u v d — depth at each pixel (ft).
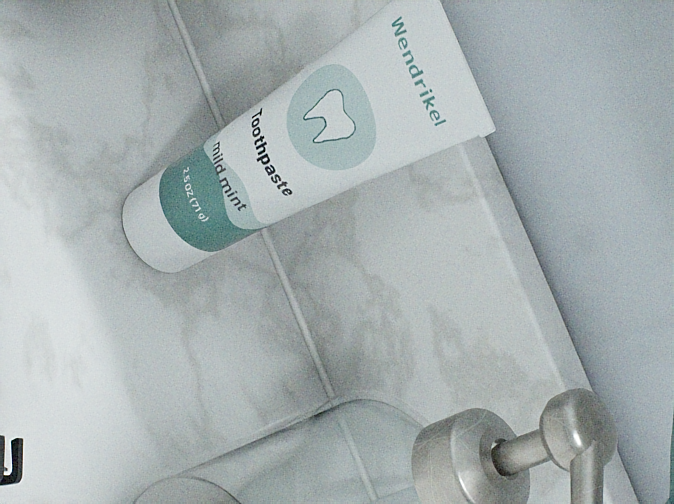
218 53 2.034
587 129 1.796
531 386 1.810
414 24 1.608
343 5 1.897
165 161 1.949
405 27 1.614
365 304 1.945
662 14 1.714
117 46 1.966
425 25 1.602
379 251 1.919
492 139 1.879
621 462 1.812
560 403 1.356
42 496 1.624
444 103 1.598
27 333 1.693
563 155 1.821
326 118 1.664
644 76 1.740
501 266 1.812
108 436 1.719
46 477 1.637
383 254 1.916
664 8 1.711
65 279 1.761
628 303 1.796
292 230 2.000
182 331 1.860
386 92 1.627
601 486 1.326
